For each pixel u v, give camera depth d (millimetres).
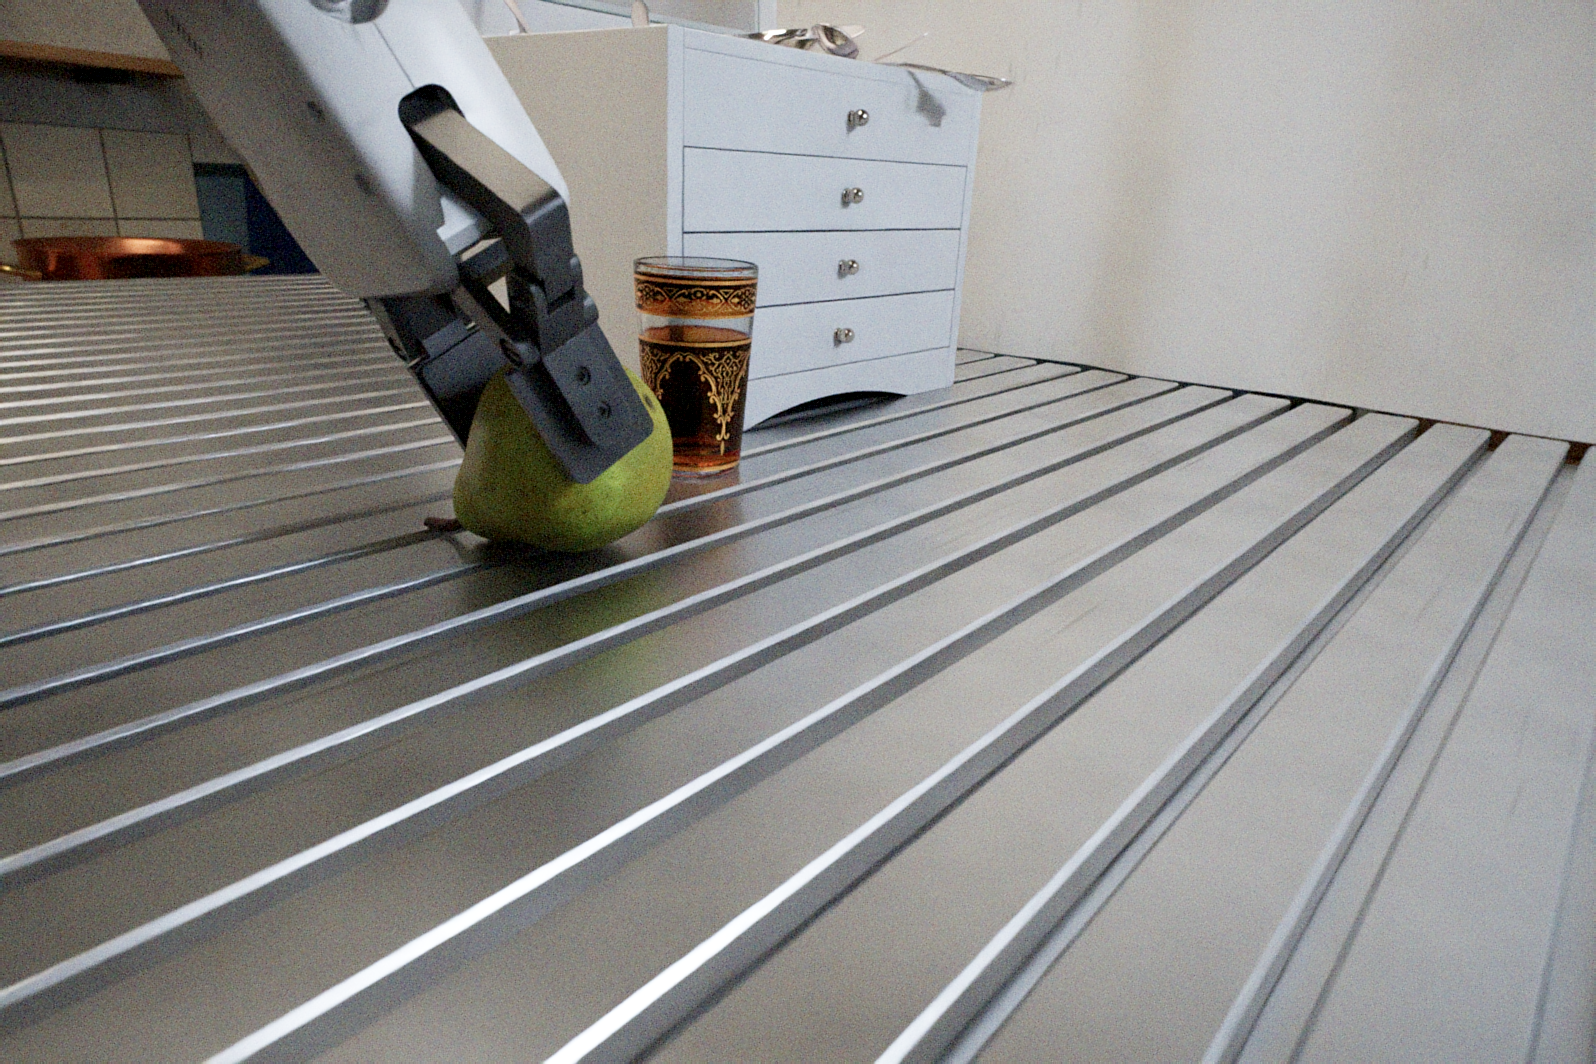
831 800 219
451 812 219
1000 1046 160
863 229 561
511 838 202
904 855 203
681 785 222
